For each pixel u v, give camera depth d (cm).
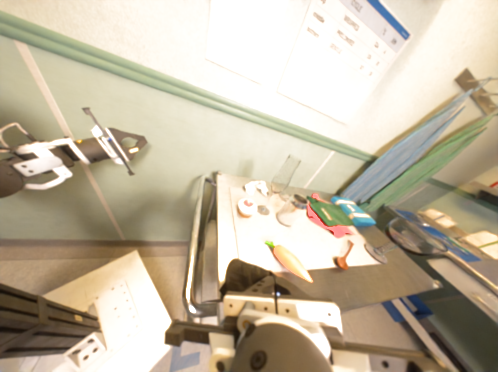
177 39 38.4
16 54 35.8
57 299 47.1
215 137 59.0
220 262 30.6
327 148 72.4
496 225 108.1
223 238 35.6
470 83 60.0
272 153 69.1
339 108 58.5
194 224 35.8
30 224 75.7
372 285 39.7
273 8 37.1
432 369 6.7
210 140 59.5
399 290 41.7
